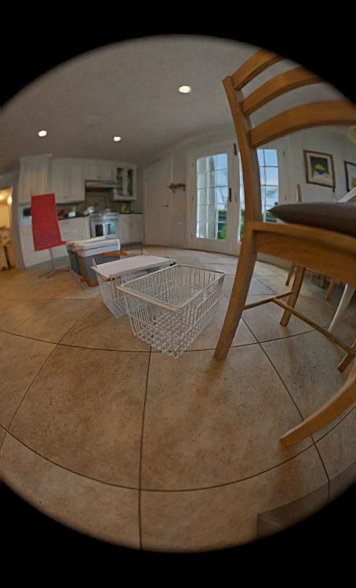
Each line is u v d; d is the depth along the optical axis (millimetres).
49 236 1516
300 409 254
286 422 235
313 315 697
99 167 2428
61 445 160
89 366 432
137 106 880
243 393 355
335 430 134
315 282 1291
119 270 660
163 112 1085
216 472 158
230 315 418
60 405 268
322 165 838
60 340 528
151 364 472
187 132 1661
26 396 239
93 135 1319
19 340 456
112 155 2257
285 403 290
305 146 851
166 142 2023
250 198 281
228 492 104
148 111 1028
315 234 167
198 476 153
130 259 889
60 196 2087
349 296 372
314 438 153
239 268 370
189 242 2900
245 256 344
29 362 368
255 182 257
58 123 653
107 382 386
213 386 390
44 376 340
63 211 2460
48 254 2180
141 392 369
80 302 865
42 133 652
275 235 260
